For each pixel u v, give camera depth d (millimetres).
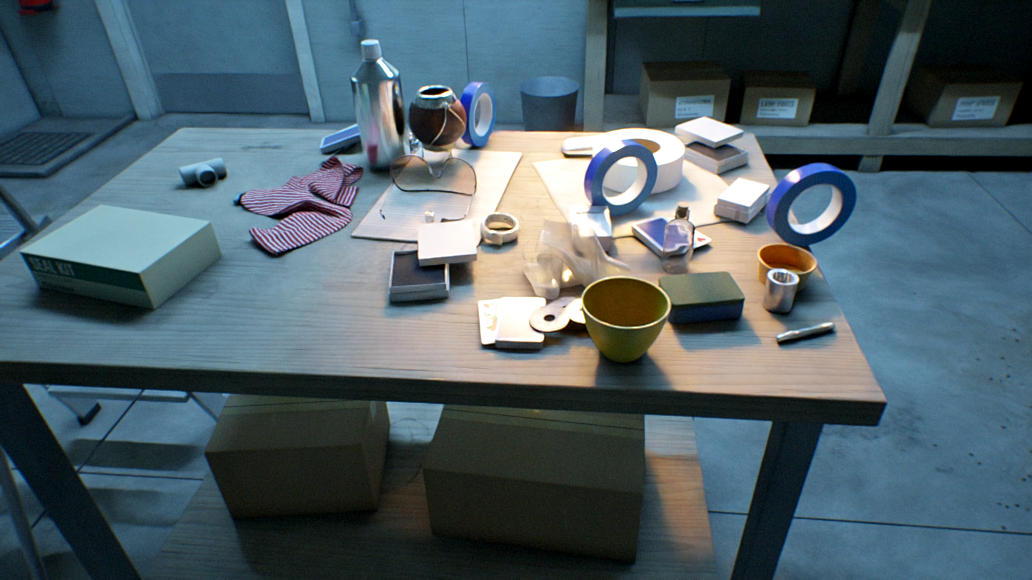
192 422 1910
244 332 849
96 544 1117
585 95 3016
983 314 2212
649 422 1563
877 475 1691
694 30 3353
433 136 1172
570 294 896
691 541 1305
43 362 814
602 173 1010
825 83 3439
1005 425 1816
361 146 1233
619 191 1132
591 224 991
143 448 1836
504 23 3423
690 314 828
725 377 756
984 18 3201
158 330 858
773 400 732
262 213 1105
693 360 781
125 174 1252
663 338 815
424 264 921
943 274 2406
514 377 765
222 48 3759
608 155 997
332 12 3478
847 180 926
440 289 891
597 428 1284
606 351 765
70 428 1906
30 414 974
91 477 1759
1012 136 2941
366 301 897
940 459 1728
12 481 1216
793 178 923
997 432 1797
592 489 1173
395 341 825
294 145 1345
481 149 1303
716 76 3057
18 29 3702
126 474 1764
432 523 1311
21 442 967
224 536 1345
